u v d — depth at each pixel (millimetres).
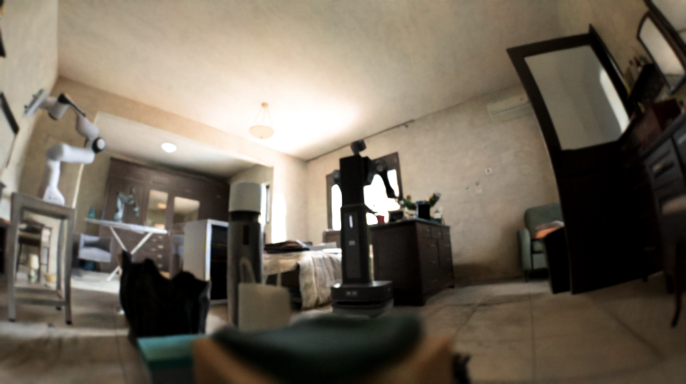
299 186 5610
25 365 254
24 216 1520
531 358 625
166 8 1778
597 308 818
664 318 376
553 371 486
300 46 2651
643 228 849
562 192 1379
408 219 2207
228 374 283
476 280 3137
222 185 6300
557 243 1443
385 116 4254
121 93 2802
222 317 1662
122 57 2186
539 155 2894
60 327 649
